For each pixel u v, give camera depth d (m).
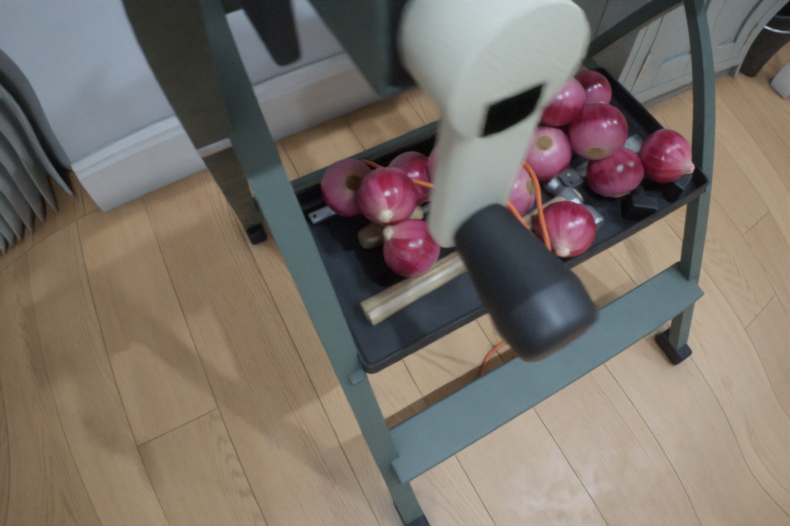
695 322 0.865
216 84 0.257
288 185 0.380
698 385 0.810
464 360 0.829
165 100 0.851
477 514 0.721
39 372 0.796
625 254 0.928
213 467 0.744
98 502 0.696
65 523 0.669
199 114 0.286
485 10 0.086
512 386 0.643
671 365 0.828
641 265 0.917
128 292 0.877
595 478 0.744
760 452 0.738
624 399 0.802
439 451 0.605
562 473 0.748
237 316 0.860
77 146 0.815
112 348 0.828
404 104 1.096
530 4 0.084
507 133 0.114
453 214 0.136
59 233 0.933
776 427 0.758
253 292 0.881
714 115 0.573
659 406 0.795
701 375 0.819
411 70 0.106
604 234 0.593
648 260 0.923
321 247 0.579
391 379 0.812
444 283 0.547
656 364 0.829
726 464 0.736
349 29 0.115
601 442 0.770
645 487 0.733
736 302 0.883
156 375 0.809
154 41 0.186
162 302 0.870
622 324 0.684
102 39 0.677
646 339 0.850
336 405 0.792
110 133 0.839
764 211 0.985
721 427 0.772
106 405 0.781
